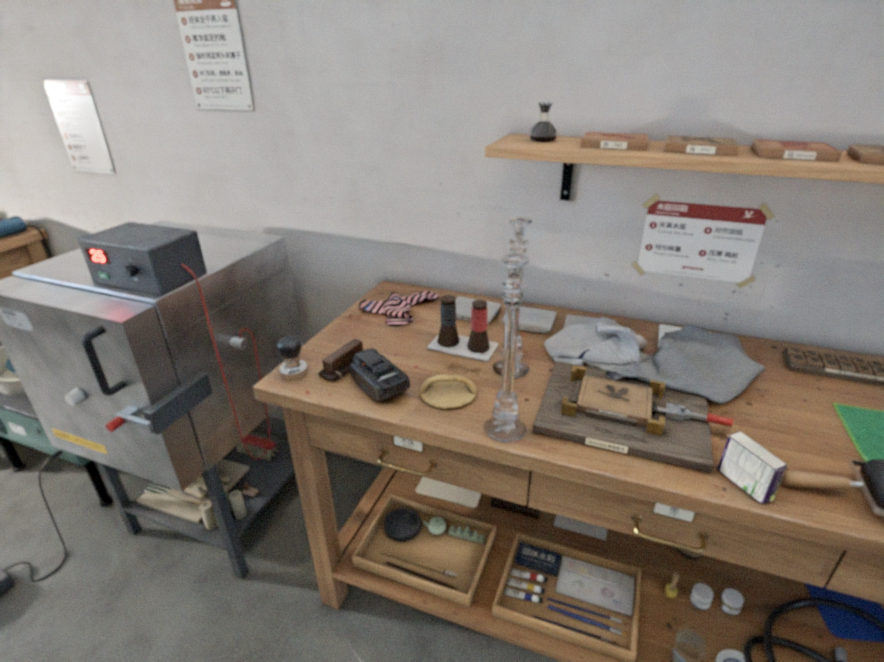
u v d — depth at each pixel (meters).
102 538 1.687
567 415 0.944
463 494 1.624
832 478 0.789
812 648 1.194
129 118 1.638
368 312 1.369
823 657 1.145
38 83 1.711
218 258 1.317
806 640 1.210
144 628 1.421
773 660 1.141
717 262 1.197
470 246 1.410
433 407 1.005
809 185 1.063
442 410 0.996
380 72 1.281
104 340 1.085
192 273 1.144
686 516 0.879
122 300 1.123
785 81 1.000
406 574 1.335
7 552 1.639
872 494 0.782
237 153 1.548
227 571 1.579
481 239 1.388
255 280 1.387
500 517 1.545
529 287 1.402
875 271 1.090
